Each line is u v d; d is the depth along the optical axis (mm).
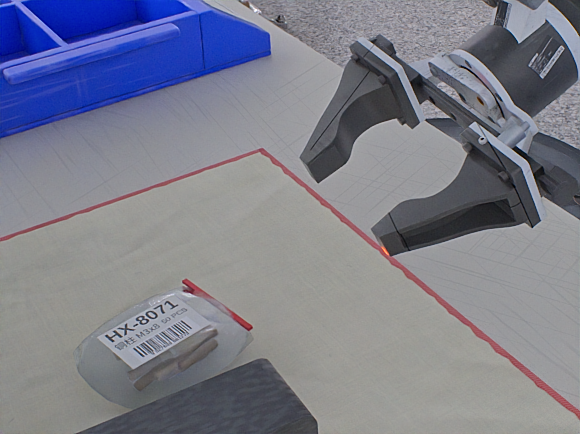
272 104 781
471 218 512
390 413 499
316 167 561
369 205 657
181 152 726
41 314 577
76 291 594
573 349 533
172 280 598
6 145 746
